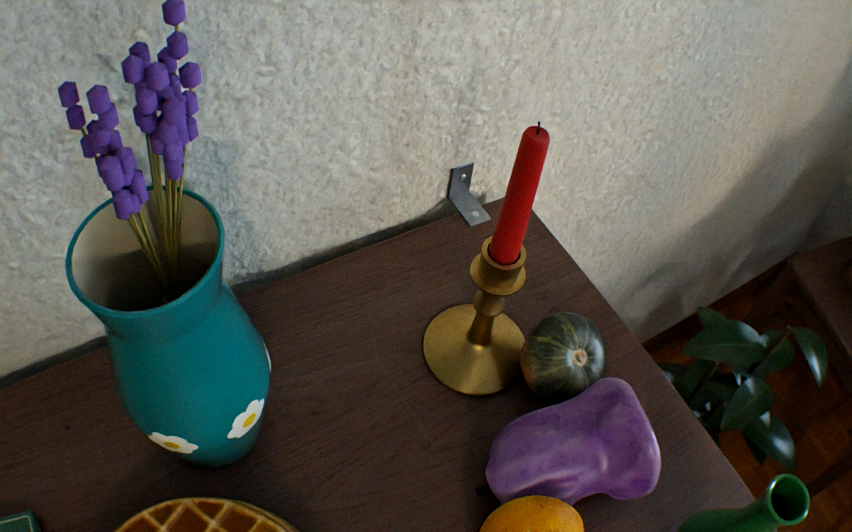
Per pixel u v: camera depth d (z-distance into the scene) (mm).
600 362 506
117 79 379
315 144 516
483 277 460
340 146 532
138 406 375
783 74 830
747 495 487
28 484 445
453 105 561
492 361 533
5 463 452
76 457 466
